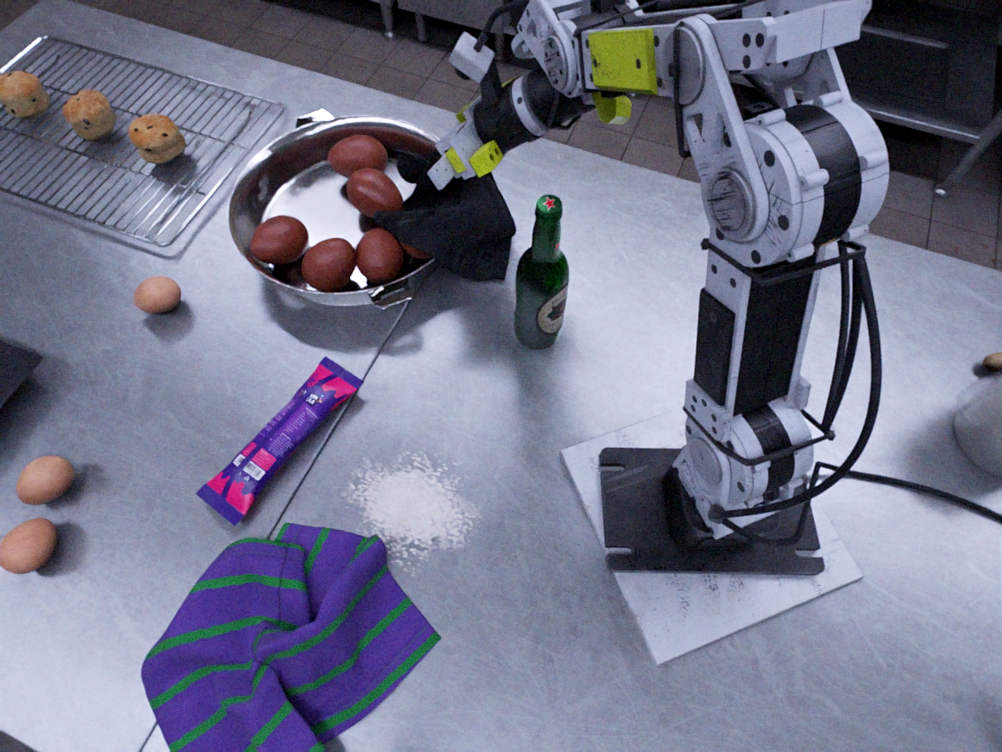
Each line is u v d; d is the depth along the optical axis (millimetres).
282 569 602
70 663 589
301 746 530
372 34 2497
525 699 573
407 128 856
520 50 609
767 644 594
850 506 657
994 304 777
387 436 697
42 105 919
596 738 558
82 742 558
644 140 2204
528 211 854
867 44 2093
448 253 754
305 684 555
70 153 889
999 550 634
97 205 862
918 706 569
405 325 767
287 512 656
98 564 632
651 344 752
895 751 552
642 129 2231
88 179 886
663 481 648
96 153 910
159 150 855
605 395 720
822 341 753
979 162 2145
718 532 544
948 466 677
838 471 423
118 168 896
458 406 714
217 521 652
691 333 759
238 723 529
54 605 613
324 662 555
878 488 666
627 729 561
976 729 560
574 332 761
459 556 634
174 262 815
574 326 765
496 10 571
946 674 581
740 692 575
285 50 2452
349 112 950
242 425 704
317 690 560
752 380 463
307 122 866
